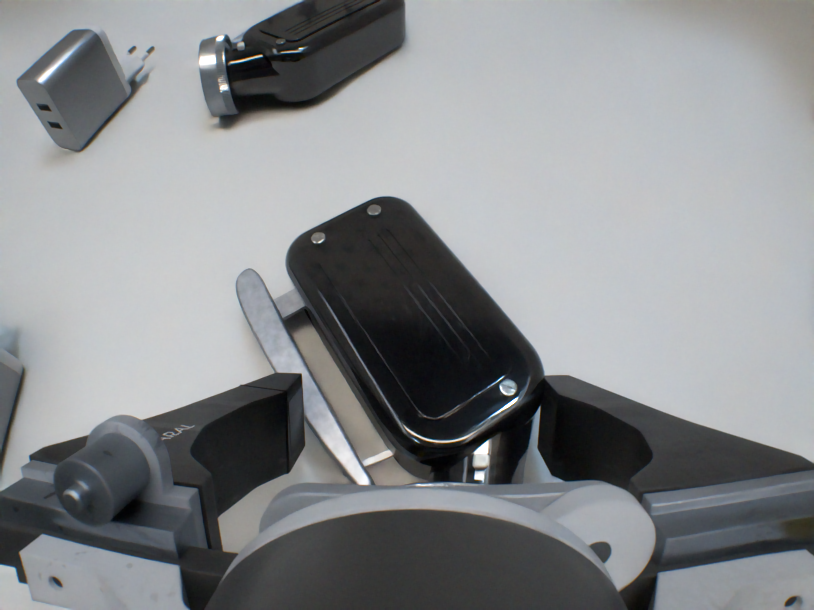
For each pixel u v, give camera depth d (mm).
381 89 283
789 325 196
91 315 210
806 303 201
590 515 53
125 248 229
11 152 279
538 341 198
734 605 56
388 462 176
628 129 263
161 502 77
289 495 59
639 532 53
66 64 232
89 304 213
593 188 240
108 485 64
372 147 257
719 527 65
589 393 133
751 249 219
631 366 191
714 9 355
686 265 215
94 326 207
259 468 131
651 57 304
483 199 237
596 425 121
